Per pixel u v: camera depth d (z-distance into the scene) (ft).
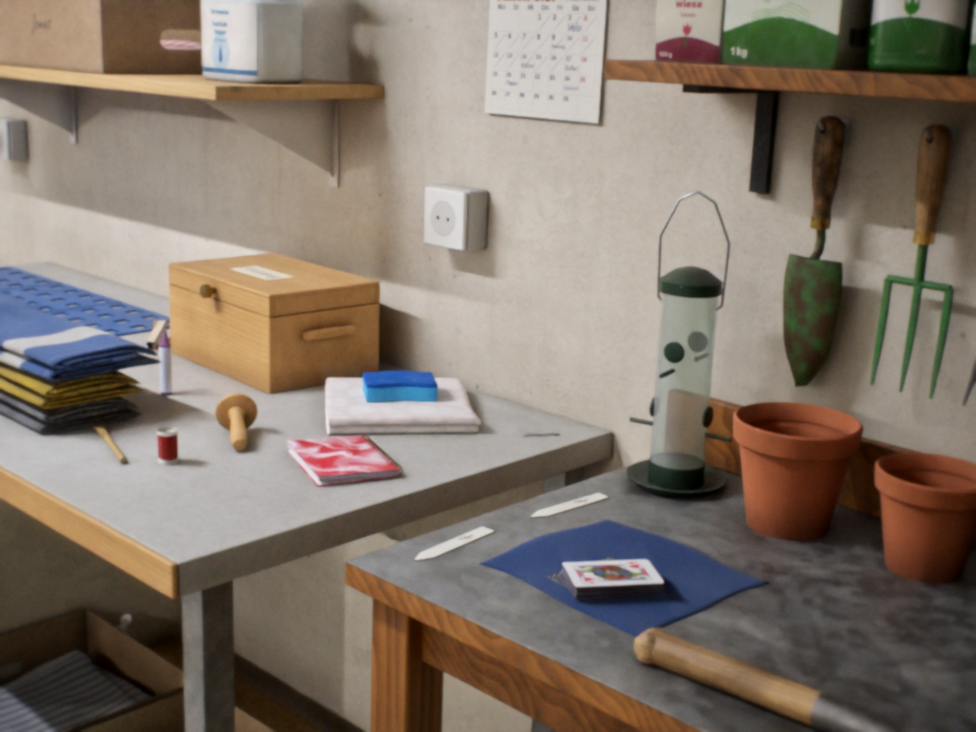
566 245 5.807
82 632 8.121
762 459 4.510
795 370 4.873
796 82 4.171
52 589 7.944
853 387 4.900
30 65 7.031
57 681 7.567
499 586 4.104
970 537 4.219
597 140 5.588
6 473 4.962
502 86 5.904
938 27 4.024
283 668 7.976
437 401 5.840
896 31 4.107
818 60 4.290
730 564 4.344
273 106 6.502
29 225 9.447
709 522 4.717
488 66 5.948
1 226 9.772
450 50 6.132
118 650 7.879
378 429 5.588
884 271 4.737
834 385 4.956
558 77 5.663
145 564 4.294
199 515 4.602
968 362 4.564
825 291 4.751
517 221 5.997
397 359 6.755
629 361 5.654
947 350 4.613
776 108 4.931
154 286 8.350
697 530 4.635
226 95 5.838
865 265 4.787
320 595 7.577
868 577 4.280
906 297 4.692
